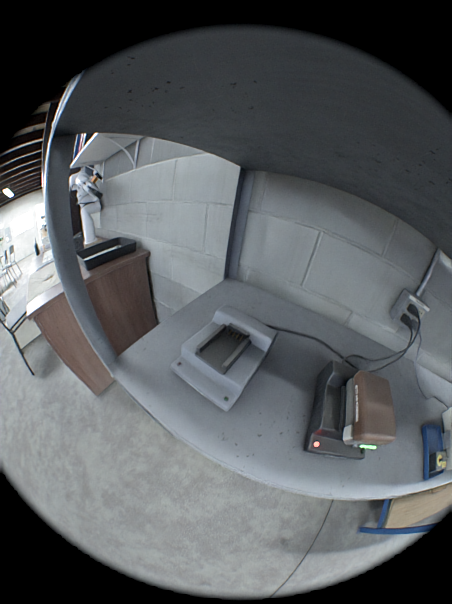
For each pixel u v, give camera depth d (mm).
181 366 271
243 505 438
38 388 489
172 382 264
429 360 363
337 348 402
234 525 326
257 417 241
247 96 53
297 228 439
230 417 235
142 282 836
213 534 262
